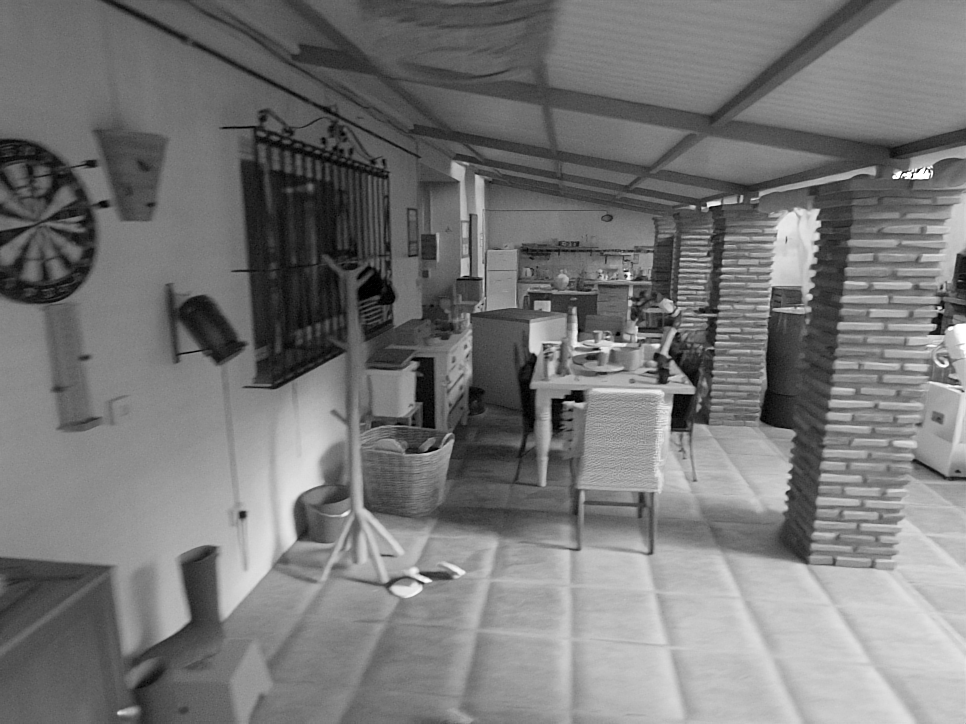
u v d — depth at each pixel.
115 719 1.551
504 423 5.728
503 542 3.525
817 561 3.285
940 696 2.358
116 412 2.057
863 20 1.536
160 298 2.307
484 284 11.197
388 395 4.192
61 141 1.839
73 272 1.848
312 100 3.595
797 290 11.021
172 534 2.420
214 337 2.309
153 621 2.322
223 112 2.685
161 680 1.895
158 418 2.316
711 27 1.913
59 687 1.382
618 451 3.276
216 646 2.235
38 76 1.753
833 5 1.598
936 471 4.593
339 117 3.951
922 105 2.268
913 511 3.930
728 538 3.578
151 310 2.259
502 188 11.410
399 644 2.649
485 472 4.556
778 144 3.060
